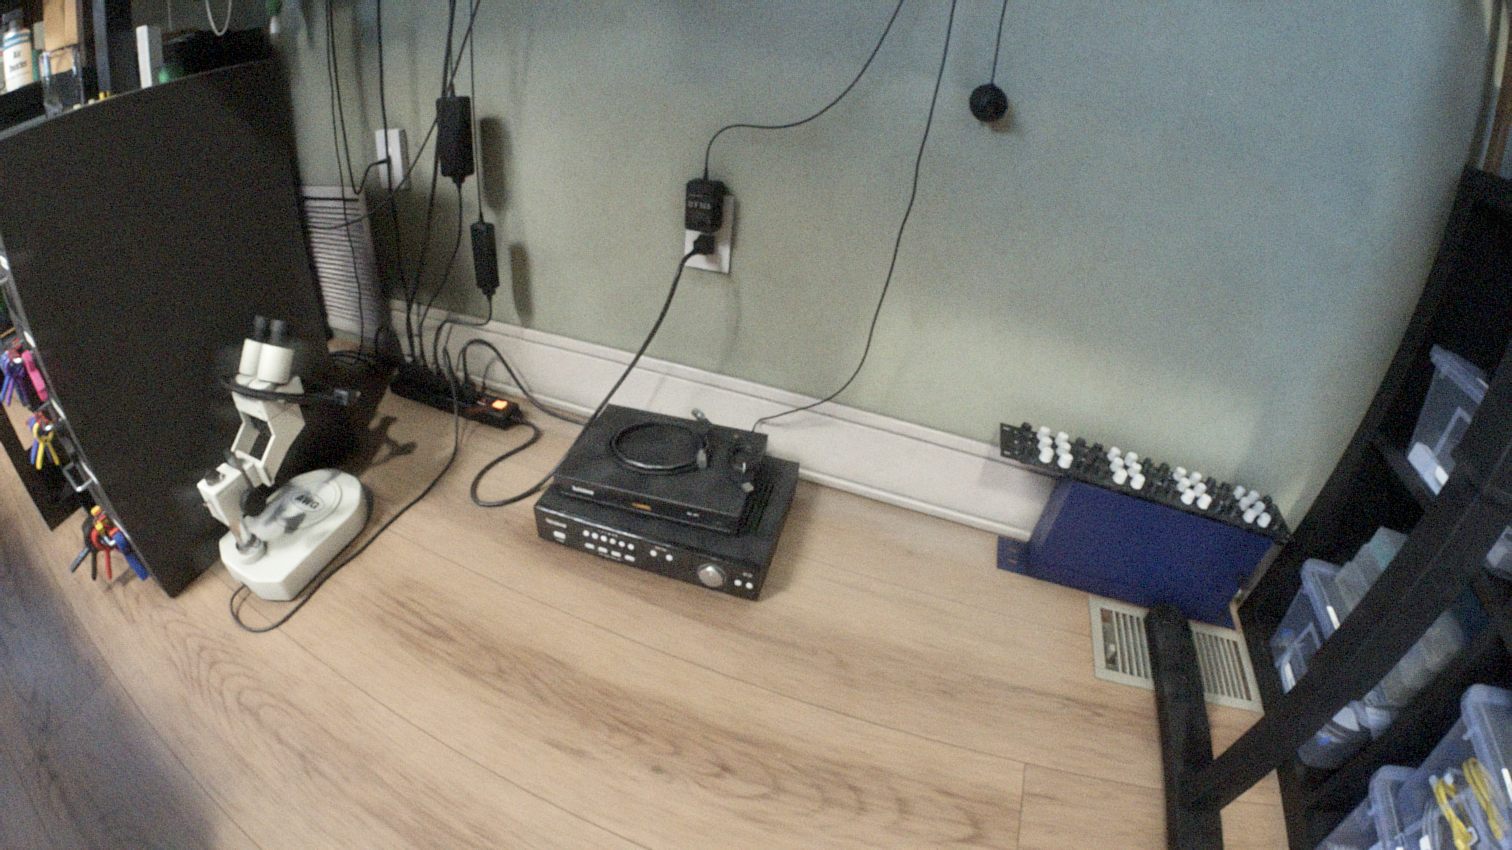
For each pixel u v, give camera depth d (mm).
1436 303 417
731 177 785
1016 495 875
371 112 911
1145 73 529
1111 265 667
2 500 660
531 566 785
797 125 717
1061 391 780
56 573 584
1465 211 351
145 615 586
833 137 711
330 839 440
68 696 443
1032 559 835
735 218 816
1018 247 702
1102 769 577
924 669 698
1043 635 747
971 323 779
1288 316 593
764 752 598
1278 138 494
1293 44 425
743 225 818
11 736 354
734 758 590
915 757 599
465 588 739
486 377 1141
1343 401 605
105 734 430
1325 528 620
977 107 572
